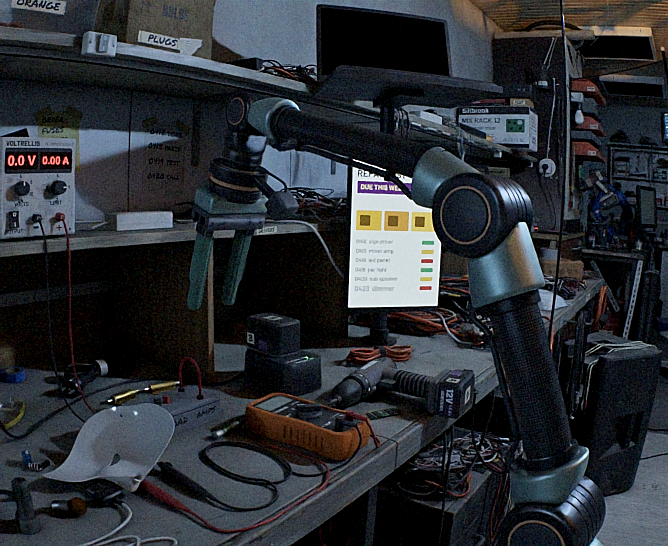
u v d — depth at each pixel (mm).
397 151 442
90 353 1174
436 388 894
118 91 1168
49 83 1021
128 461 655
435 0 2416
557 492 348
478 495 1181
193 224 1098
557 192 2958
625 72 3741
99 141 1150
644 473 2051
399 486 1167
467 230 384
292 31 1634
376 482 765
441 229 403
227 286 683
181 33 1029
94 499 582
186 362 1064
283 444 786
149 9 958
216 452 749
